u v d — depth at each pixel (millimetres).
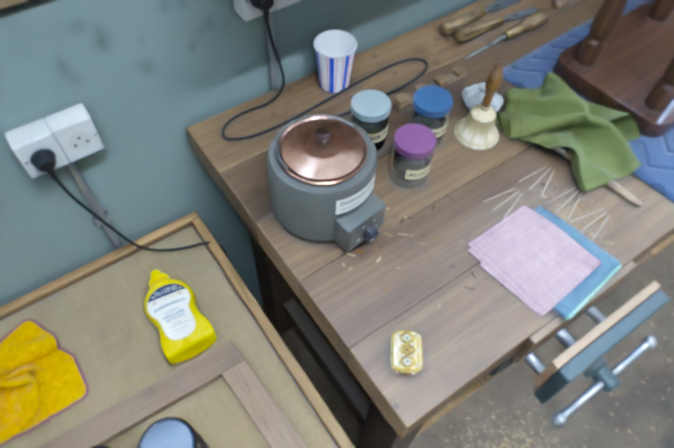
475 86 1012
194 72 919
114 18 770
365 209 792
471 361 734
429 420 1310
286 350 980
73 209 978
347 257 827
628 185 917
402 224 864
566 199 898
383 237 849
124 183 1005
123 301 1043
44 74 768
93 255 1095
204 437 901
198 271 1083
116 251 1096
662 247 1608
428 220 869
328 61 971
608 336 764
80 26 750
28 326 1008
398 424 709
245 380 937
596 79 1010
